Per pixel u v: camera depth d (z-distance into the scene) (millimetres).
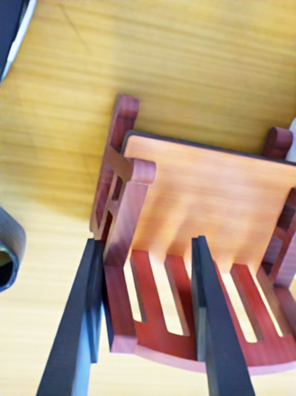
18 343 215
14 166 197
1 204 200
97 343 157
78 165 202
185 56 201
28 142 196
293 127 214
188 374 236
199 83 205
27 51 188
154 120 204
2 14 169
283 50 209
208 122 209
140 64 198
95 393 228
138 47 196
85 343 148
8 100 191
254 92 210
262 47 207
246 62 207
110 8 191
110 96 198
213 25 200
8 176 198
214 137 211
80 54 192
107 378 228
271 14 204
